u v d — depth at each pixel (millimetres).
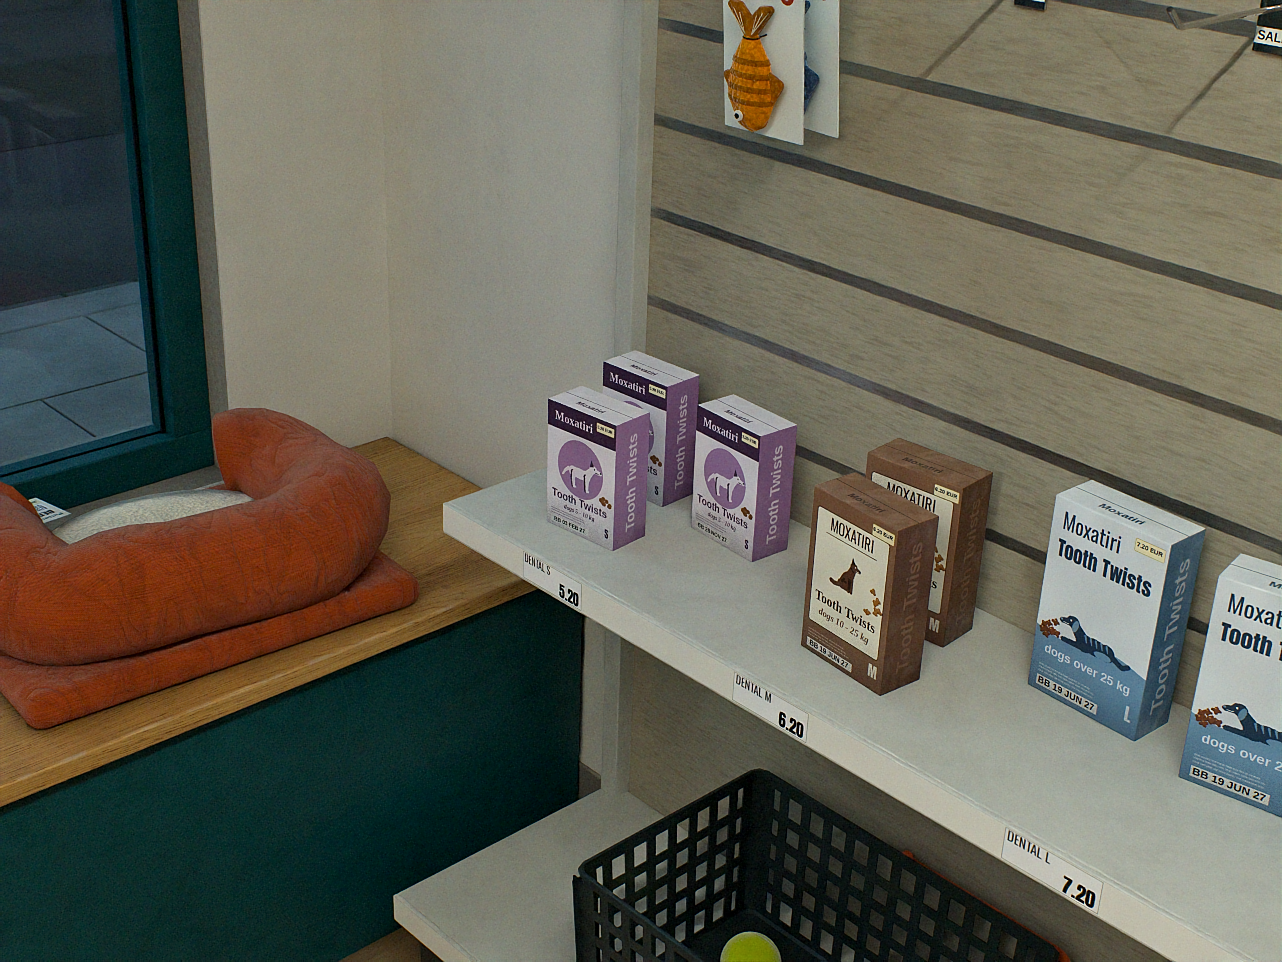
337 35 2132
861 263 1656
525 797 2222
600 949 1913
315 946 2047
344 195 2220
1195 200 1379
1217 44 1329
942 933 1761
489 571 2058
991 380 1579
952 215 1561
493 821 2194
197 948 1917
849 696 1513
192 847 1863
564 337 2066
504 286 2126
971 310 1574
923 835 1809
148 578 1725
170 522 1798
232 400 2208
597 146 1928
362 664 1944
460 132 2107
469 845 2178
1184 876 1302
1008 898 1742
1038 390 1543
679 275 1851
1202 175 1368
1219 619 1350
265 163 2123
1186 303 1410
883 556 1466
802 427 1776
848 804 1882
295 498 1865
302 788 1945
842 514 1496
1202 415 1427
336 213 2221
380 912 2105
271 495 1889
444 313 2238
